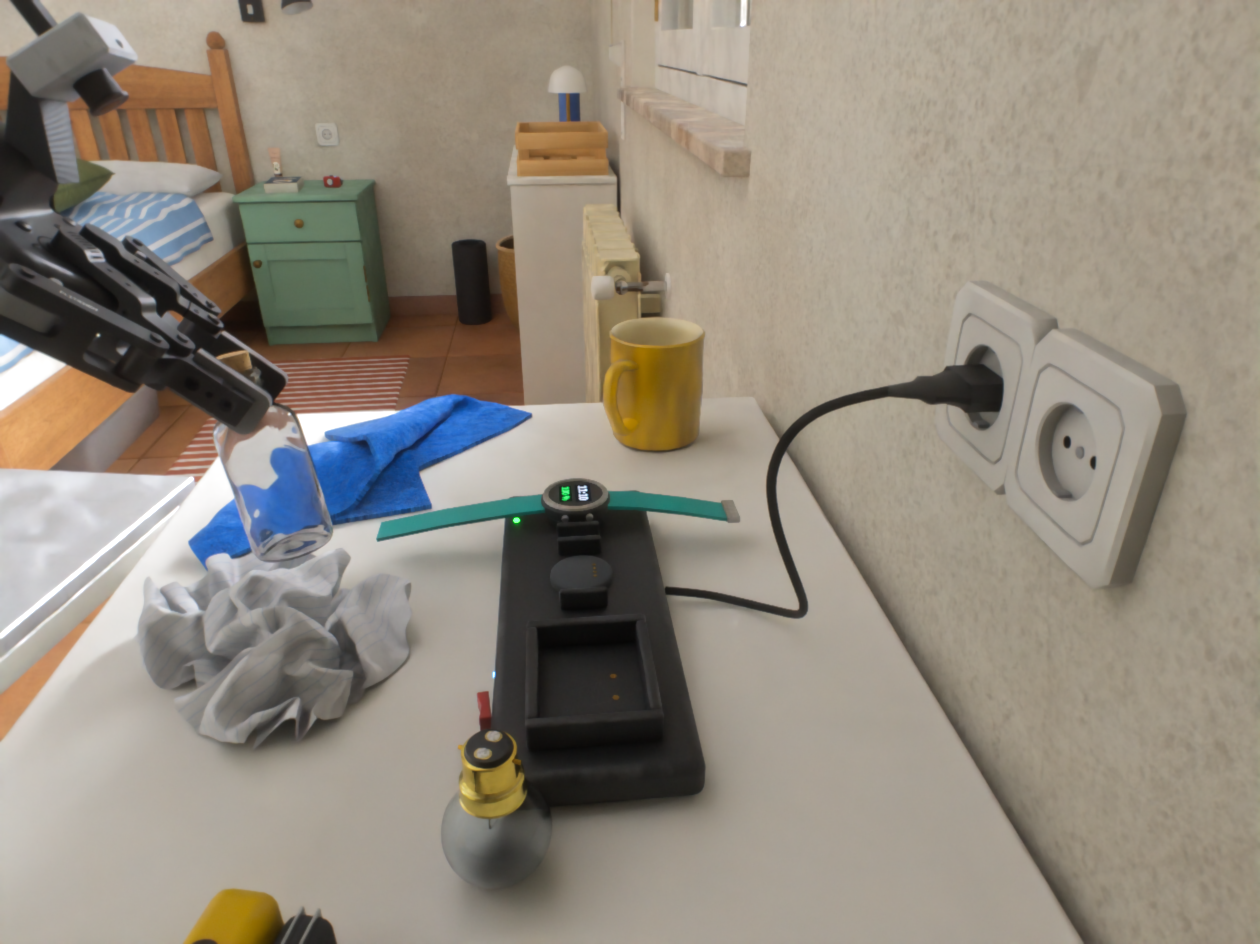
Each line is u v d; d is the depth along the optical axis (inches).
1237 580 10.49
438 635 19.88
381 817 15.24
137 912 13.59
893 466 21.05
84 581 27.93
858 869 14.28
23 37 121.54
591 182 90.67
